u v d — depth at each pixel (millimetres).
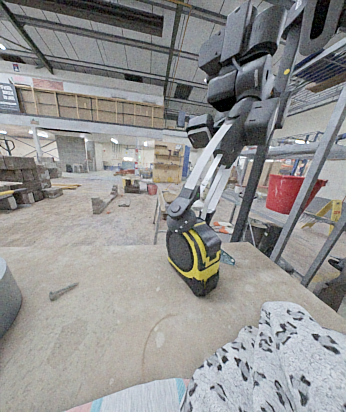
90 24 4420
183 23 4327
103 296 134
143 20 3824
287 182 691
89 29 4559
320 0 251
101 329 107
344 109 431
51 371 82
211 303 137
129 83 6605
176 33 4276
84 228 1566
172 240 171
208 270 139
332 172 2707
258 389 65
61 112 5542
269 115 151
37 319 109
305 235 1853
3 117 5170
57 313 114
